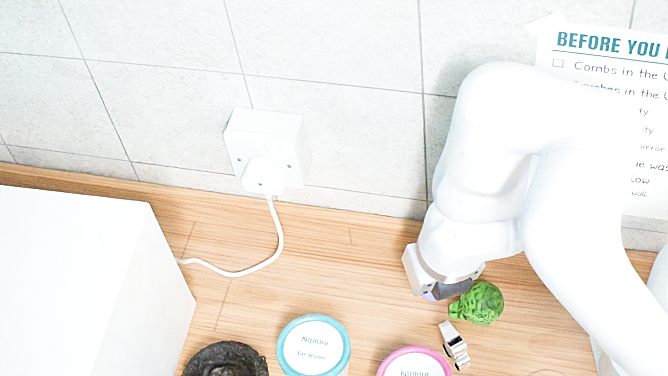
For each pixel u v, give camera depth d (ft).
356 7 2.904
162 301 3.468
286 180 3.524
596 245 2.280
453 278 3.327
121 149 3.934
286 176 3.526
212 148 3.759
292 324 3.586
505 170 2.674
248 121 3.434
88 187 4.152
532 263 2.414
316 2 2.928
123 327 3.127
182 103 3.553
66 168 4.186
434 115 3.249
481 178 2.716
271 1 2.973
